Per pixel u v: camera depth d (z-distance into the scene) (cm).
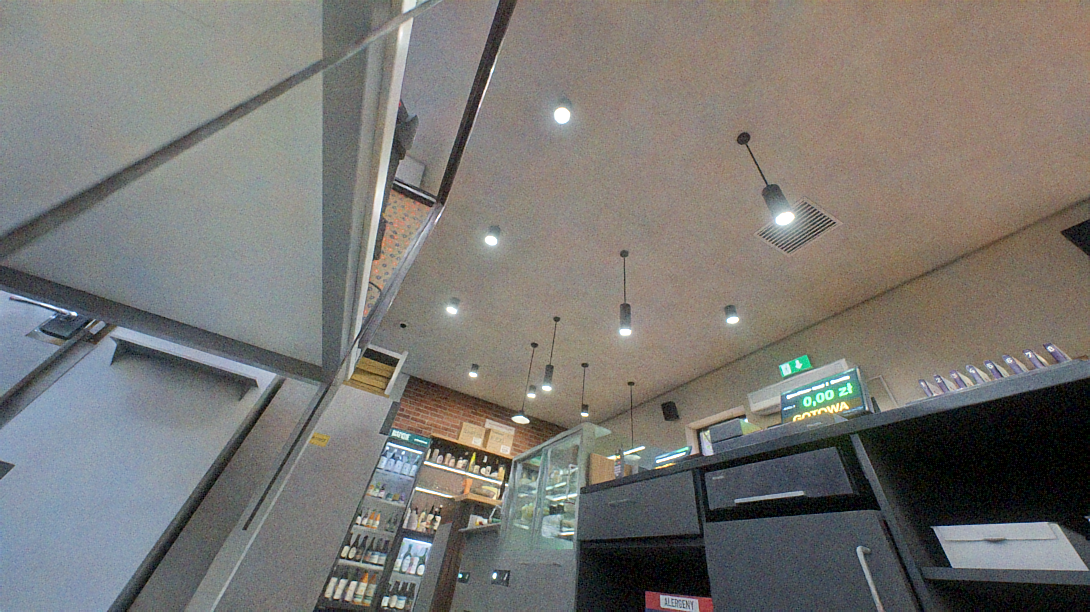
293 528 143.2
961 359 259.8
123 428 131.1
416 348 525.8
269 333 83.2
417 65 233.0
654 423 516.4
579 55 216.1
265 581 132.0
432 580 309.6
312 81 37.5
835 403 113.1
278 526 141.5
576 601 142.4
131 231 61.2
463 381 589.5
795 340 378.2
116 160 49.5
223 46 36.1
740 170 255.9
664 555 135.4
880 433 81.8
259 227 55.9
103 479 122.4
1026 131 213.6
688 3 191.0
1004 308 251.0
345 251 51.3
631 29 202.9
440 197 145.5
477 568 257.6
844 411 108.7
